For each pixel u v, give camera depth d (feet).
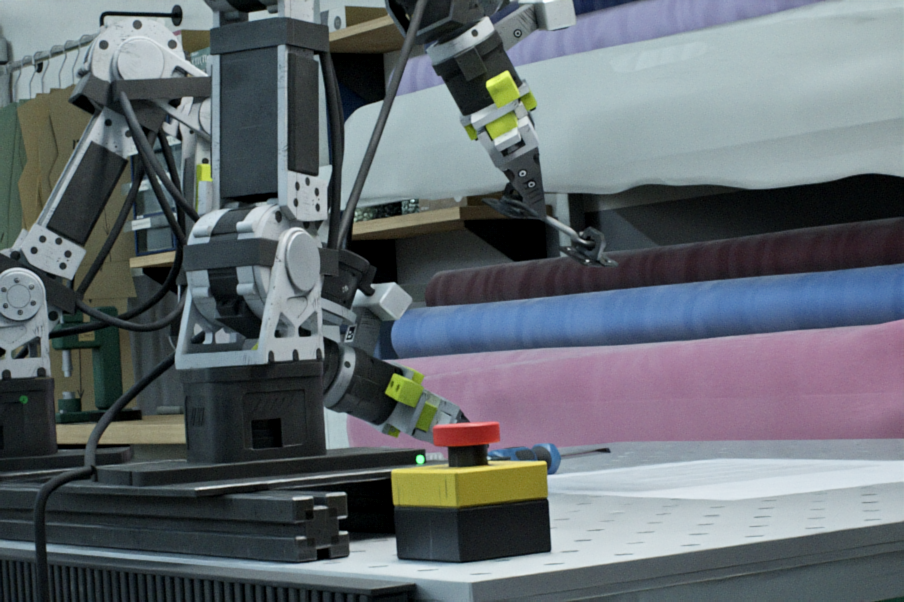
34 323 6.321
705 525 4.830
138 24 6.472
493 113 5.988
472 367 10.857
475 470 4.354
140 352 17.486
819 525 4.637
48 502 5.458
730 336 9.416
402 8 6.176
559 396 10.072
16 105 17.418
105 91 6.422
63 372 16.681
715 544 4.374
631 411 9.669
